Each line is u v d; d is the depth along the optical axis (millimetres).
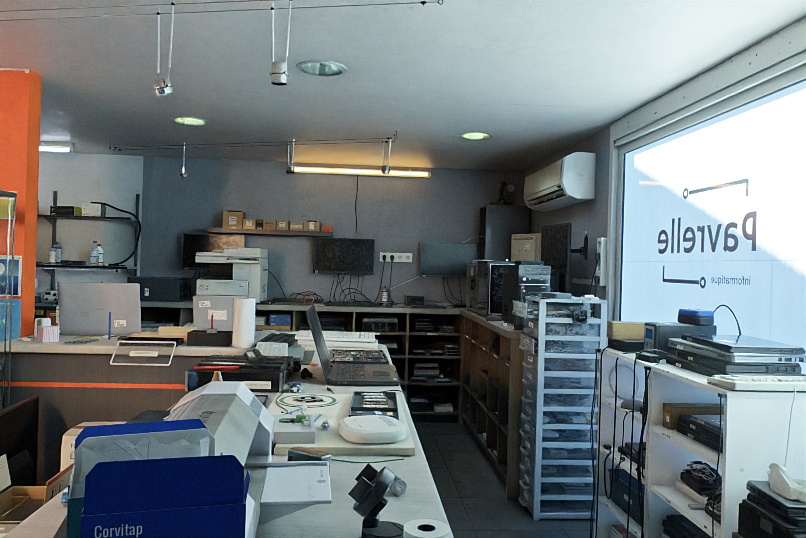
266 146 5059
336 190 5842
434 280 5904
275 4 2252
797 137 2308
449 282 5914
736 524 1903
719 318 2769
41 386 2929
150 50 2793
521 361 3649
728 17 2249
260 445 1154
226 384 1221
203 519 574
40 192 5660
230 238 5678
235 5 2271
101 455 621
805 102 2272
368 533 921
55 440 2934
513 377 3645
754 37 2431
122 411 2955
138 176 5719
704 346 2217
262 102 3654
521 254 5311
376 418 1493
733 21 2283
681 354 2377
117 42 2701
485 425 4696
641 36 2455
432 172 5904
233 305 3297
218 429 915
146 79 3251
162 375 2968
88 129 4586
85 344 2943
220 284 5195
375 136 4534
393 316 5463
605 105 3497
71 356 2939
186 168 5749
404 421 1600
